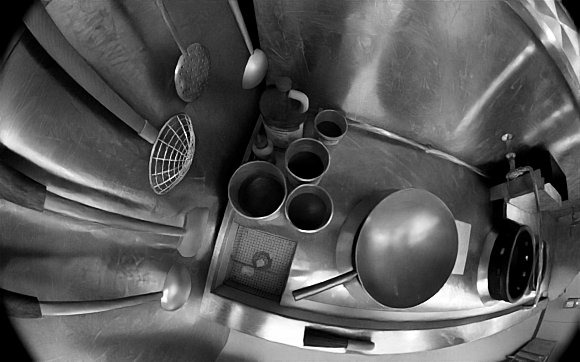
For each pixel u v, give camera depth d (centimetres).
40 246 7.6
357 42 43.0
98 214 13.3
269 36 48.0
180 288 27.7
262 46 52.3
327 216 58.0
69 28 5.6
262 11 39.5
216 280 63.2
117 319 20.4
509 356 78.2
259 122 74.1
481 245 66.5
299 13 38.6
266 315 56.6
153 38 19.4
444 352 111.1
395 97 57.9
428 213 63.1
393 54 42.5
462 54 31.7
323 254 67.0
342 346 49.8
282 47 51.4
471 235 68.0
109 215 14.8
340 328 55.4
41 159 8.1
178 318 45.1
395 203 63.5
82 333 10.7
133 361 21.1
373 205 68.7
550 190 35.1
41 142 7.7
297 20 40.9
